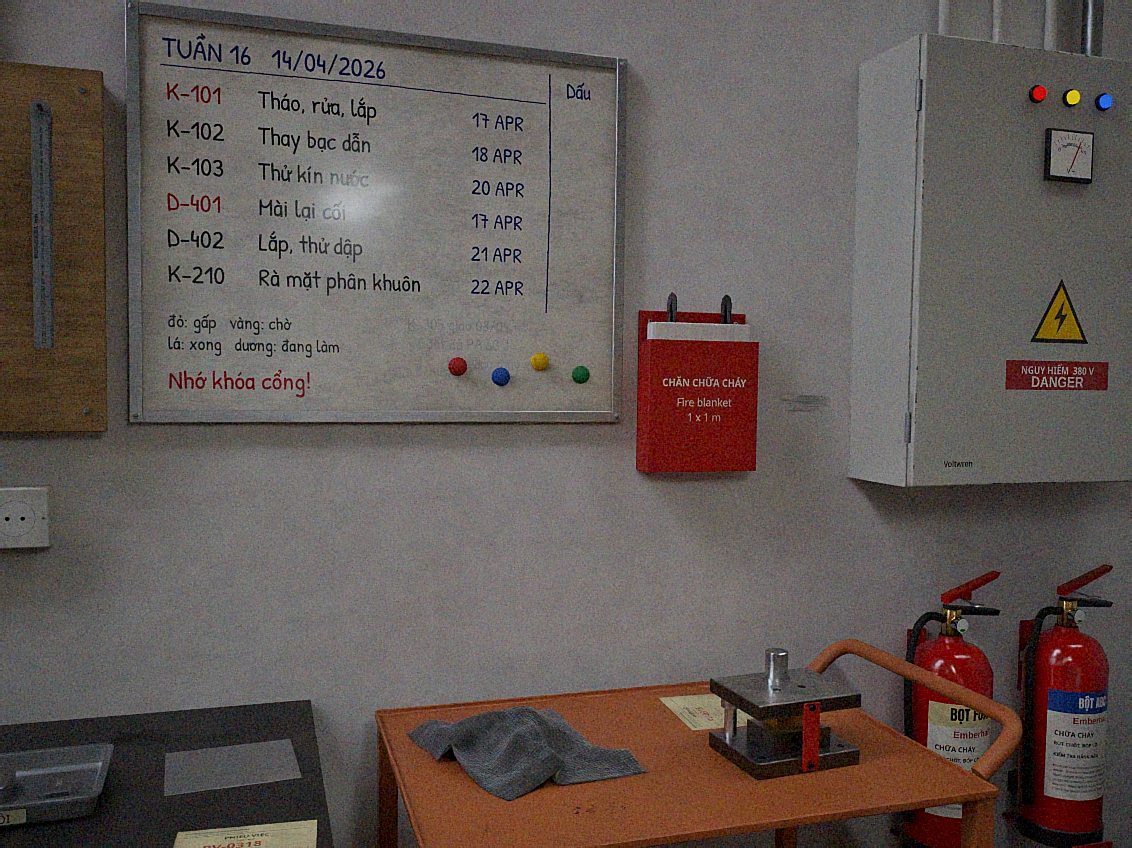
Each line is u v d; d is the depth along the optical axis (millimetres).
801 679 1375
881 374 1697
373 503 1542
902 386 1642
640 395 1648
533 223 1581
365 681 1554
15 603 1397
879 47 1769
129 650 1446
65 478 1407
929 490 1855
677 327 1632
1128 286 1733
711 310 1698
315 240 1481
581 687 1665
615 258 1622
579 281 1610
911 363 1619
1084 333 1709
